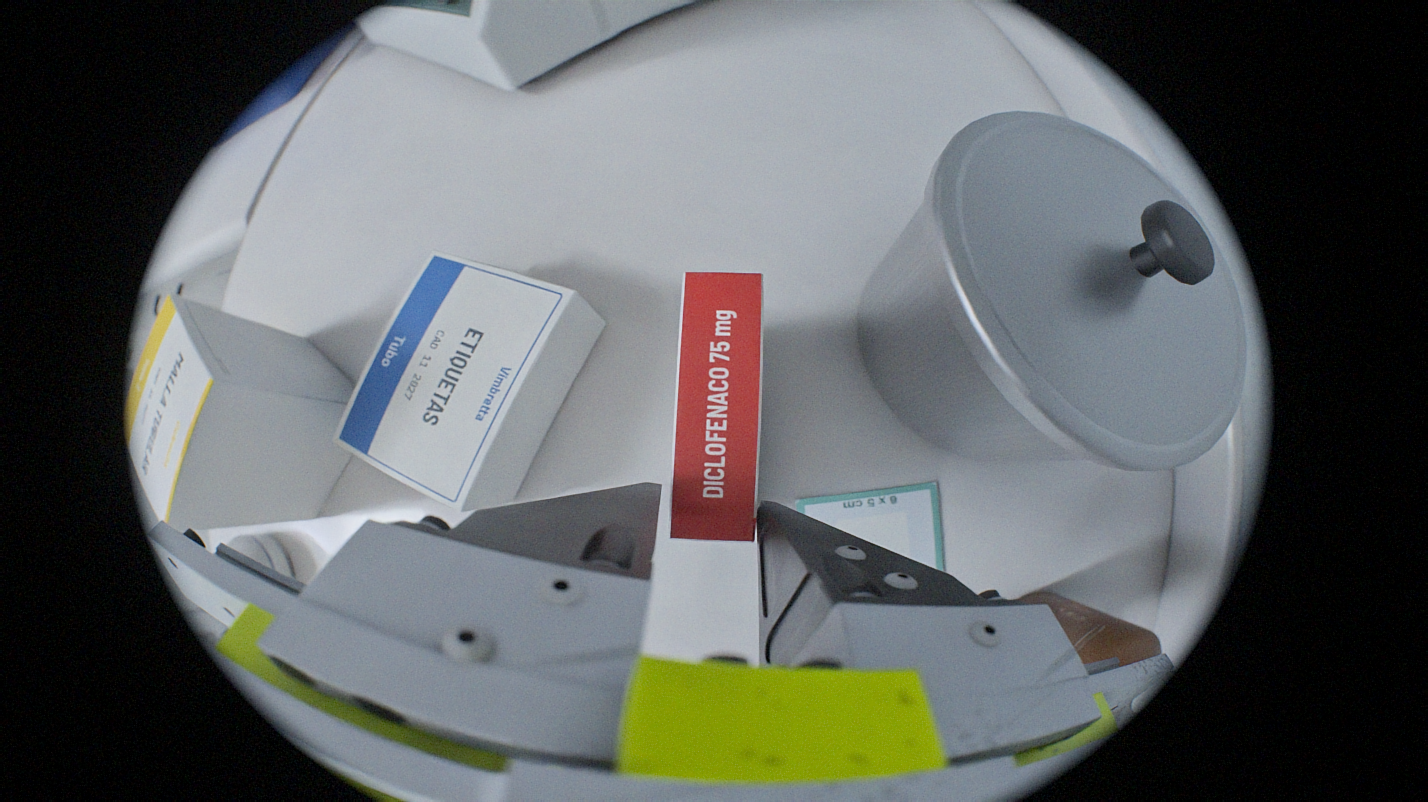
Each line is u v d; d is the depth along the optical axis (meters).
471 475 0.161
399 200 0.233
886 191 0.215
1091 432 0.094
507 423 0.166
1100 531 0.184
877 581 0.078
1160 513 0.182
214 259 0.280
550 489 0.204
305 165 0.249
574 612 0.055
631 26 0.247
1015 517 0.189
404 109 0.248
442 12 0.165
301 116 0.269
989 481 0.193
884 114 0.223
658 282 0.214
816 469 0.198
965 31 0.236
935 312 0.124
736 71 0.233
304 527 0.208
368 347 0.220
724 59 0.235
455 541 0.064
